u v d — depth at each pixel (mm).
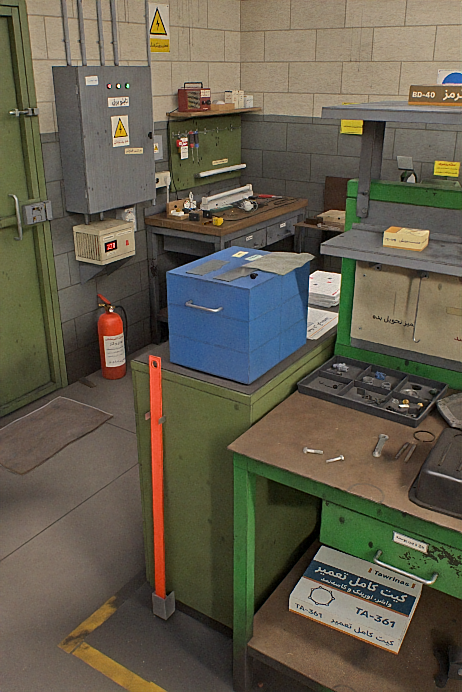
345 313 2010
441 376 1889
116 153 3502
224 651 2086
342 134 4349
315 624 1912
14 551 2521
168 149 4142
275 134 4625
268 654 1813
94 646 2103
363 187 1832
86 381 3868
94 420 3447
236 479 1632
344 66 4185
